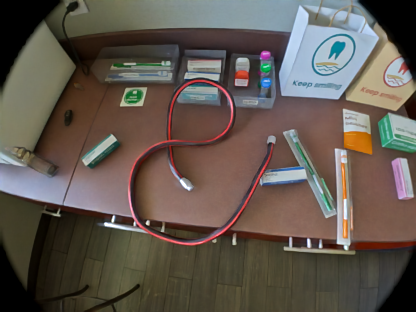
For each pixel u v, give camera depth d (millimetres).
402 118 415
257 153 453
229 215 403
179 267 1178
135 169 443
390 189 398
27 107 451
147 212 416
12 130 414
